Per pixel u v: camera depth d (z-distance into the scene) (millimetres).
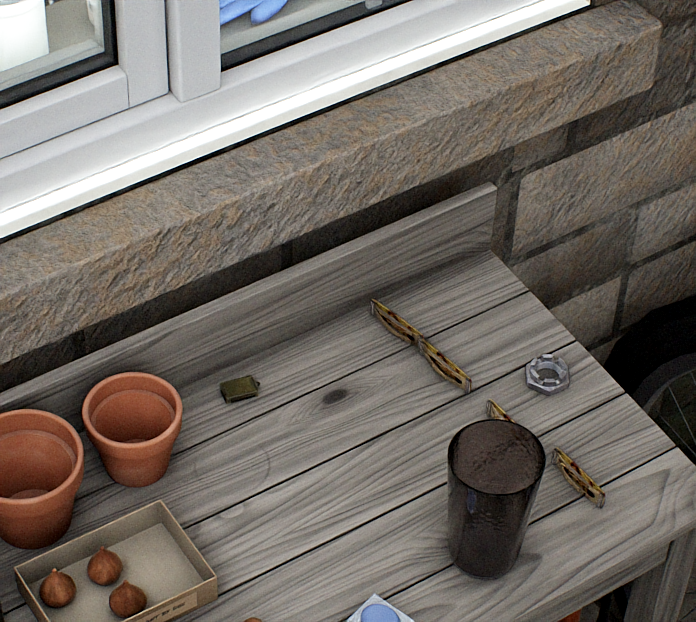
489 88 2170
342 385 2178
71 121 2007
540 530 2049
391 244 2211
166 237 2021
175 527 2002
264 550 2022
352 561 2016
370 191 2161
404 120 2128
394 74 2177
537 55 2212
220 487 2076
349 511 2059
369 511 2060
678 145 2577
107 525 1989
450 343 2225
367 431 2134
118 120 2034
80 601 1968
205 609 1969
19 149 1991
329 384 2179
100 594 1975
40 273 1958
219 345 2156
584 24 2254
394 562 2016
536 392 2179
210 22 1997
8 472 2032
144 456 2010
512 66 2197
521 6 2259
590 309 2720
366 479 2089
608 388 2186
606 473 2103
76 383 2060
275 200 2080
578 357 2216
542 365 2197
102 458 2052
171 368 2135
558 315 2683
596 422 2151
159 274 2053
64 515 1989
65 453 2002
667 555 2120
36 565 1965
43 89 1982
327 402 2161
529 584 2001
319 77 2146
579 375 2198
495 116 2198
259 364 2195
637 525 2056
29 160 1989
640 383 2723
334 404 2159
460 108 2154
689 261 2791
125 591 1930
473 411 2158
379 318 2241
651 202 2637
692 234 2744
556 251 2576
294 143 2098
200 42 2008
